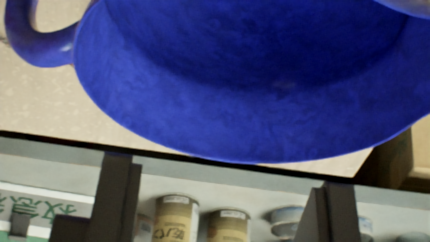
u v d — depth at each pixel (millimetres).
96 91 211
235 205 1255
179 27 257
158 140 229
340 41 248
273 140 236
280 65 253
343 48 245
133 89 225
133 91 225
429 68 194
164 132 231
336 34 252
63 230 124
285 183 1207
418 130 1325
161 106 232
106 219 117
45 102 443
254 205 1250
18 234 1194
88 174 1197
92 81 209
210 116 238
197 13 264
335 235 122
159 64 237
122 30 227
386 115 212
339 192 129
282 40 261
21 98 441
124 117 222
